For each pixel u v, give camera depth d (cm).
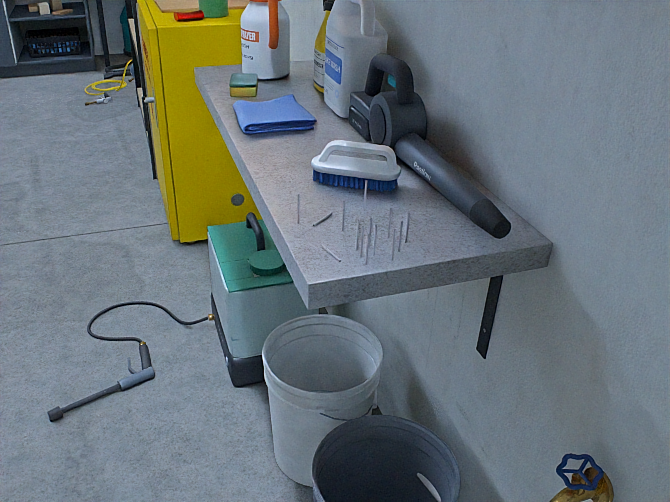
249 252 190.5
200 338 211.8
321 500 117.0
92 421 178.4
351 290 87.3
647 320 79.8
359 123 130.3
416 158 110.1
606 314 87.1
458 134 119.2
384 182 108.9
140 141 358.4
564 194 92.1
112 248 258.7
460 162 120.1
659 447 80.7
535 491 111.0
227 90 154.8
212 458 169.0
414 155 110.9
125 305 225.6
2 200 291.7
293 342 166.7
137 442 172.6
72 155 338.7
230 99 148.9
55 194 298.6
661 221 75.3
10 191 299.8
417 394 157.3
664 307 76.8
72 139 358.1
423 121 116.4
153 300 229.1
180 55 220.0
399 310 160.7
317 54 152.4
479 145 112.6
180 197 248.0
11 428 174.7
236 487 161.3
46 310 221.6
